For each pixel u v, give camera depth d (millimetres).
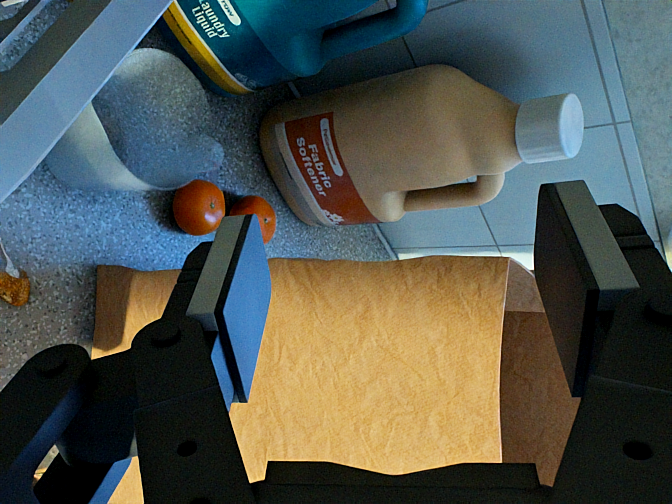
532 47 548
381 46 622
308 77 699
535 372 437
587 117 574
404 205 658
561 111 496
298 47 531
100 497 110
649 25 496
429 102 537
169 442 79
